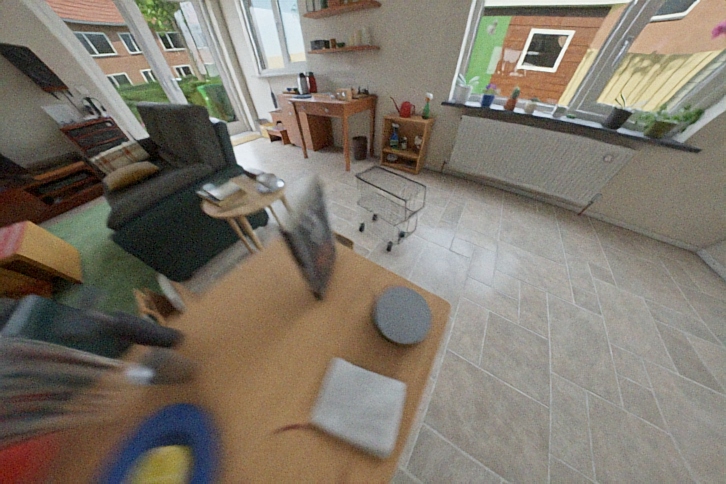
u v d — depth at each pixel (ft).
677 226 3.898
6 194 4.418
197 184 3.156
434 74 5.216
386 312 0.878
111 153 4.410
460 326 2.961
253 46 8.369
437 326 0.909
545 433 1.945
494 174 5.722
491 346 2.721
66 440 0.555
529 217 5.005
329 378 0.734
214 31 8.138
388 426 0.622
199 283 3.585
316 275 0.878
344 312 0.970
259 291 1.060
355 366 0.769
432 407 2.227
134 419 0.617
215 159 3.365
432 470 1.805
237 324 0.920
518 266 3.800
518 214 5.106
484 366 2.533
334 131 8.787
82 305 0.524
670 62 2.692
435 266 3.851
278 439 0.613
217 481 0.521
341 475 0.547
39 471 0.476
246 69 9.360
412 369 0.778
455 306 3.213
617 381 2.234
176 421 0.595
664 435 1.796
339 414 0.652
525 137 4.675
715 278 3.332
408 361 0.801
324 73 7.134
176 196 2.949
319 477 0.544
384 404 0.667
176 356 0.677
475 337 2.828
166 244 3.059
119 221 2.426
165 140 3.893
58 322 1.710
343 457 0.582
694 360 2.307
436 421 2.123
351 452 0.592
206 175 3.264
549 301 3.202
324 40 6.044
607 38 3.252
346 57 6.273
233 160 3.638
